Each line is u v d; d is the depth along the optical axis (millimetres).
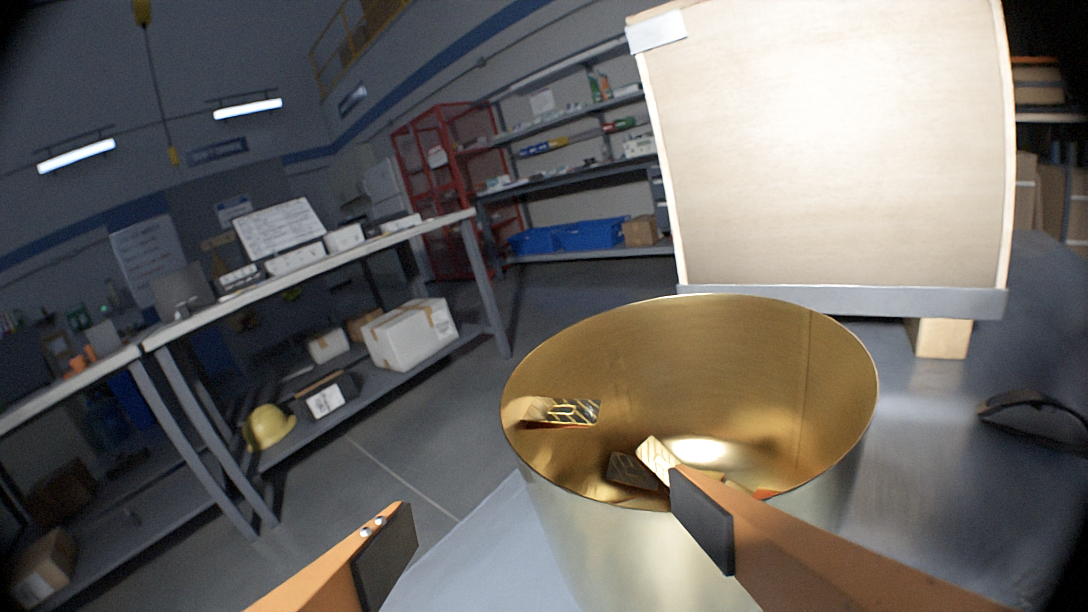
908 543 194
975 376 293
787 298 455
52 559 690
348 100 5560
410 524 87
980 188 253
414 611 275
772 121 379
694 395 309
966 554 159
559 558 188
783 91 356
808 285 430
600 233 3136
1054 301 311
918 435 273
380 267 5853
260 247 1655
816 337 203
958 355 325
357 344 2506
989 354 308
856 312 400
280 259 1632
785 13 311
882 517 224
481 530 351
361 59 4907
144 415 2599
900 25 241
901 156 302
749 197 438
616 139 3192
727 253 488
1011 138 210
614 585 150
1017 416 222
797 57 328
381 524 76
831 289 411
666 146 476
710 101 414
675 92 435
